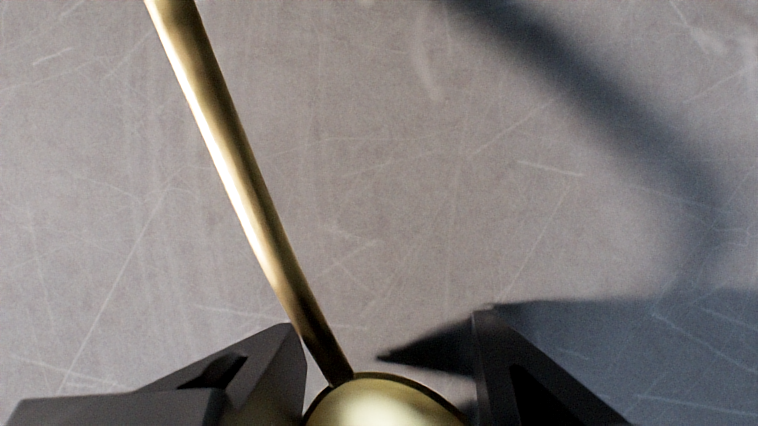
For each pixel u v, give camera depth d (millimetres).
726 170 133
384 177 136
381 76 135
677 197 134
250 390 91
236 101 136
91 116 138
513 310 137
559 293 136
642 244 135
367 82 135
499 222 136
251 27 135
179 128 137
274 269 110
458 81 135
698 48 132
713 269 135
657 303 135
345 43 135
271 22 135
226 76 136
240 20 135
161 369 140
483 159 135
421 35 134
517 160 135
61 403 79
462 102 135
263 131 137
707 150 133
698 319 135
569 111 134
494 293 137
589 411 97
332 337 116
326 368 118
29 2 137
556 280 136
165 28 115
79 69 137
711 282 135
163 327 139
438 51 134
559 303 136
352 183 136
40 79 138
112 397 79
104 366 140
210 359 106
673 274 135
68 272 140
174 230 138
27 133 138
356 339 138
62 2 137
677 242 135
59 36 137
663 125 133
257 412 92
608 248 135
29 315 140
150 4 117
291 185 137
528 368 107
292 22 135
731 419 136
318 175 137
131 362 140
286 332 117
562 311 136
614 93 134
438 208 136
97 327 140
